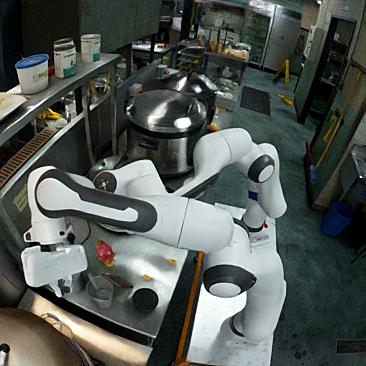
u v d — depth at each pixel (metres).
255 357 0.857
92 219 0.453
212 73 4.577
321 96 4.444
